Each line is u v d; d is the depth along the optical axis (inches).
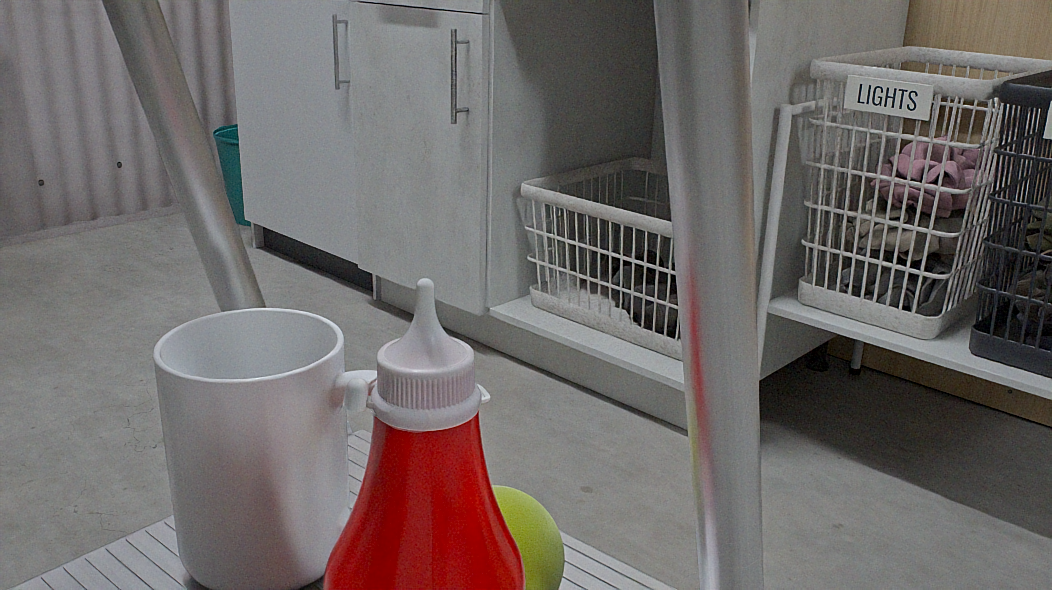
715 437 12.13
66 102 103.31
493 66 69.84
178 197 19.04
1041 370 52.40
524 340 77.09
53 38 100.82
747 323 11.28
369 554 11.88
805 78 60.10
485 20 68.61
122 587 17.82
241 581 17.15
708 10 9.17
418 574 11.68
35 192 103.27
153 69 17.46
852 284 62.61
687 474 61.97
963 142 68.42
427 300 11.46
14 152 100.77
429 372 11.28
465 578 11.83
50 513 55.72
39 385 71.29
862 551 54.46
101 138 106.97
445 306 83.17
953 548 54.91
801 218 64.77
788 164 61.39
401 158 78.51
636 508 58.09
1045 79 55.25
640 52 82.17
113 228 109.22
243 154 99.14
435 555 11.71
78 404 68.64
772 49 56.22
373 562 11.83
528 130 74.38
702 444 12.33
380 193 81.63
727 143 9.93
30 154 101.91
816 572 52.53
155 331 81.55
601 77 79.20
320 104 87.42
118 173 109.97
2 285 90.94
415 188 78.16
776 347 67.15
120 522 55.12
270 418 16.15
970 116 67.65
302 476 16.86
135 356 76.66
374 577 11.80
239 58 95.31
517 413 69.33
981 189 55.21
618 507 58.14
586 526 56.16
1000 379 52.56
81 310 85.55
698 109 9.74
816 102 58.83
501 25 69.35
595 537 55.14
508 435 66.22
